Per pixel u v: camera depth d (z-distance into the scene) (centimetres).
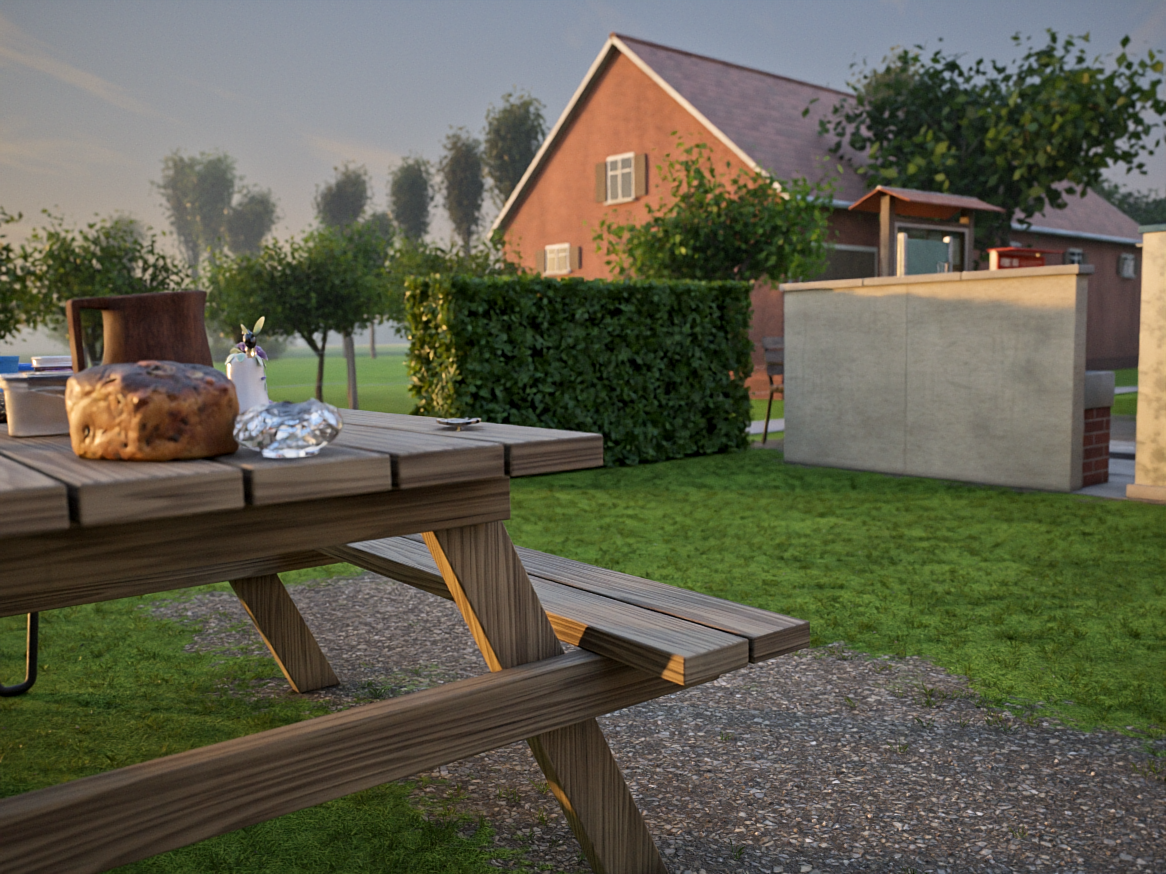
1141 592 334.1
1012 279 552.3
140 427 99.3
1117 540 416.1
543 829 180.6
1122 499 514.8
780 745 214.9
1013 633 285.8
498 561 139.6
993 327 563.0
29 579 99.8
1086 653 272.6
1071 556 388.6
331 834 180.2
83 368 117.0
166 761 111.9
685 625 146.5
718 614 151.9
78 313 116.4
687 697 245.1
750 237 1605.6
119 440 100.7
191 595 353.5
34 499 83.9
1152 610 312.7
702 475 631.1
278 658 249.0
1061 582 347.4
